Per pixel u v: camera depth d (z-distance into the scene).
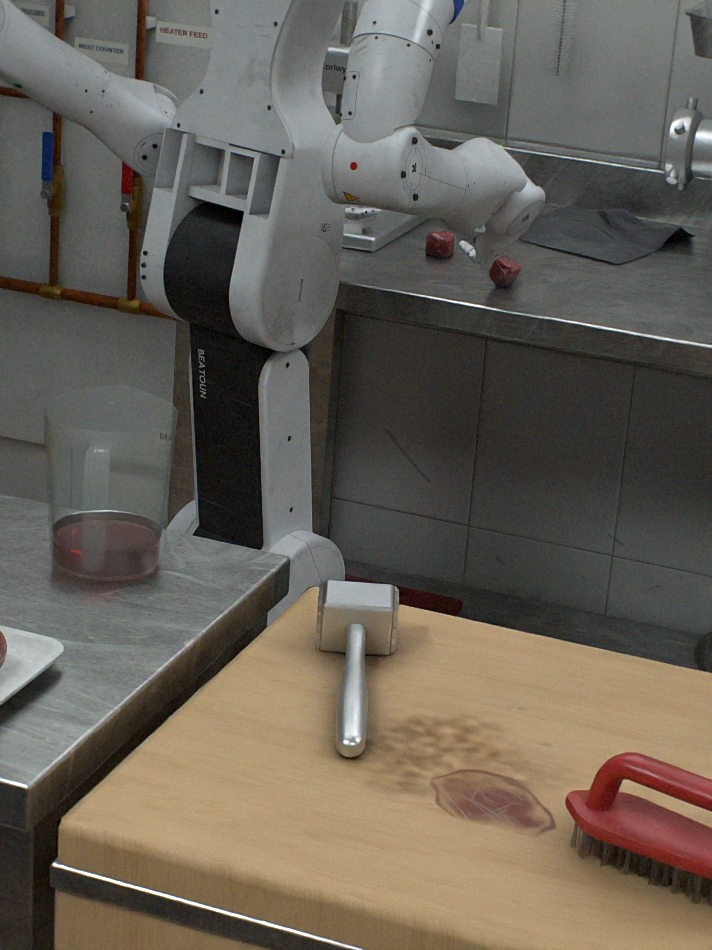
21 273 3.819
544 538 3.629
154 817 1.612
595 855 1.605
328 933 1.543
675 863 1.546
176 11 3.558
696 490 3.505
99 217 3.728
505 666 1.895
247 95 2.558
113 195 3.705
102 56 3.631
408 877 1.558
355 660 1.825
